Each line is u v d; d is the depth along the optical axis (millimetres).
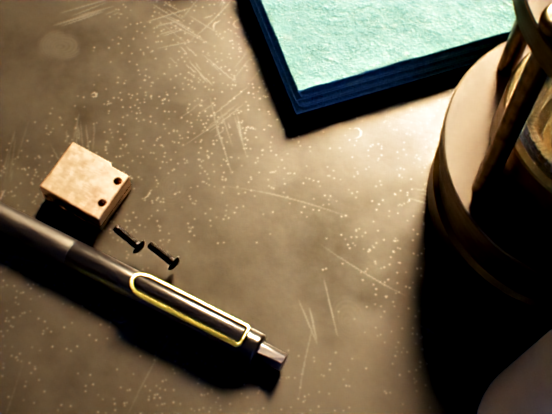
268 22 377
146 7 389
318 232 349
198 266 342
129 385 324
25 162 359
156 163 359
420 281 341
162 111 369
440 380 326
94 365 326
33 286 338
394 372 327
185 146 363
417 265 344
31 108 368
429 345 332
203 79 375
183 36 384
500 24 371
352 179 358
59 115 367
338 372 327
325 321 335
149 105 370
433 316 336
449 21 372
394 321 335
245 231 348
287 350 330
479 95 326
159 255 336
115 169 346
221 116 368
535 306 323
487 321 336
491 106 324
